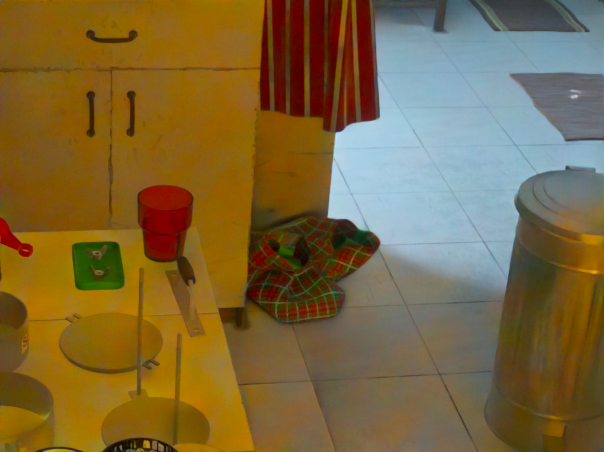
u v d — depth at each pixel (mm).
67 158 3234
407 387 3389
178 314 1902
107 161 3258
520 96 5126
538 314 3032
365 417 3266
